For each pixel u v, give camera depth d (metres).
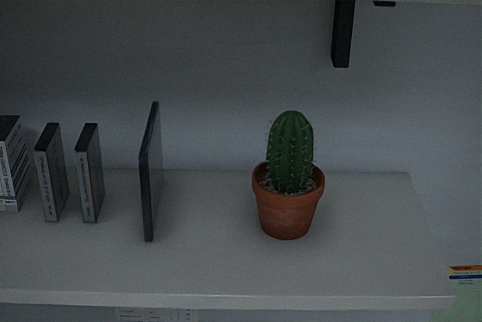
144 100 0.899
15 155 0.819
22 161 0.847
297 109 0.907
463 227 1.018
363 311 1.115
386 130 0.924
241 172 0.929
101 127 0.921
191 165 0.955
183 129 0.923
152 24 0.840
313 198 0.761
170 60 0.867
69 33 0.845
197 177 0.916
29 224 0.814
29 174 0.878
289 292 0.721
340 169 0.959
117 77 0.880
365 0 0.823
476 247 1.041
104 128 0.922
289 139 0.734
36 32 0.844
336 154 0.946
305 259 0.770
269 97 0.897
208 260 0.765
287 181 0.764
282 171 0.755
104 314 1.118
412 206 0.866
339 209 0.857
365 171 0.961
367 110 0.907
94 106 0.903
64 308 1.111
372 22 0.839
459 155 0.947
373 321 1.128
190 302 0.720
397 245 0.795
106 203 0.857
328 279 0.740
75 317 1.122
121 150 0.941
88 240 0.790
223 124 0.919
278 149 0.747
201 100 0.899
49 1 0.822
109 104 0.902
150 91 0.891
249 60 0.867
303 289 0.725
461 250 1.044
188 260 0.764
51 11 0.829
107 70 0.874
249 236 0.805
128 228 0.813
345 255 0.777
